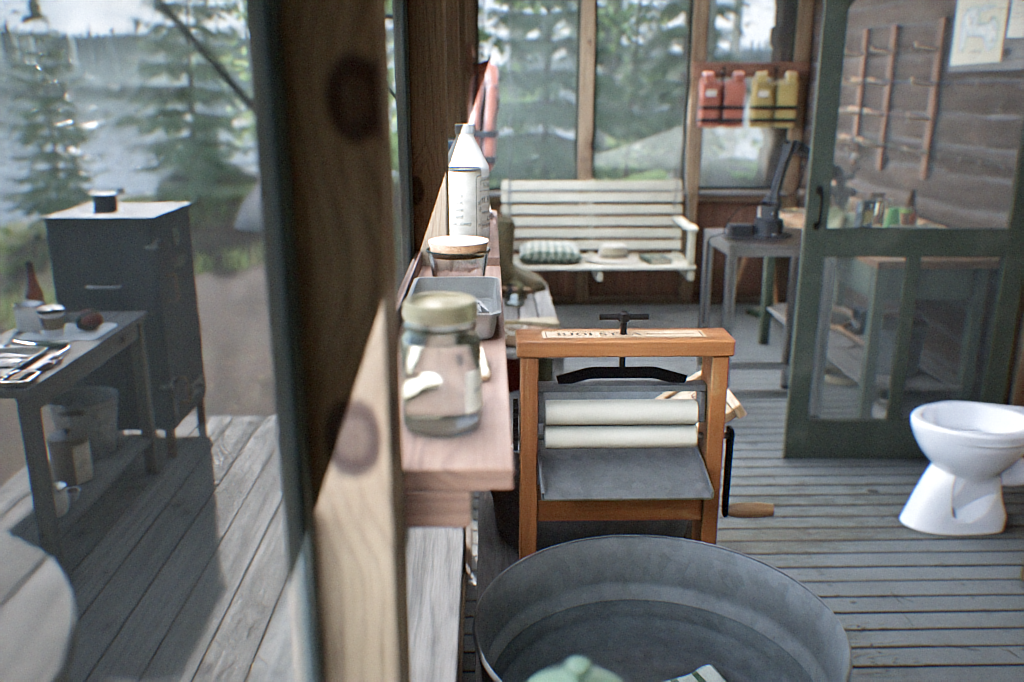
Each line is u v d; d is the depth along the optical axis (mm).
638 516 1739
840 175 4338
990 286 3872
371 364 699
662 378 1697
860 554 3023
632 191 6232
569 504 1729
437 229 1723
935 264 3768
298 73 639
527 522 1733
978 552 3035
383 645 769
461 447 871
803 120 6125
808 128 6073
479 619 1379
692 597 1601
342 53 636
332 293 683
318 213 666
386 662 773
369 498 731
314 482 726
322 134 651
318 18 629
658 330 1697
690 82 6062
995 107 3819
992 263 3771
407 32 1609
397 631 768
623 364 1684
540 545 2050
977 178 3984
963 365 3936
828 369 4884
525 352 1633
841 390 4643
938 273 3840
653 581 1618
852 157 5093
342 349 695
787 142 4177
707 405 1688
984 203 3910
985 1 3857
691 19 5992
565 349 1633
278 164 634
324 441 716
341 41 633
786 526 3219
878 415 4181
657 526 2023
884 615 2677
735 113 6022
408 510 833
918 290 3859
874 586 2833
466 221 1864
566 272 6454
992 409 3254
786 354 4605
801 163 6213
